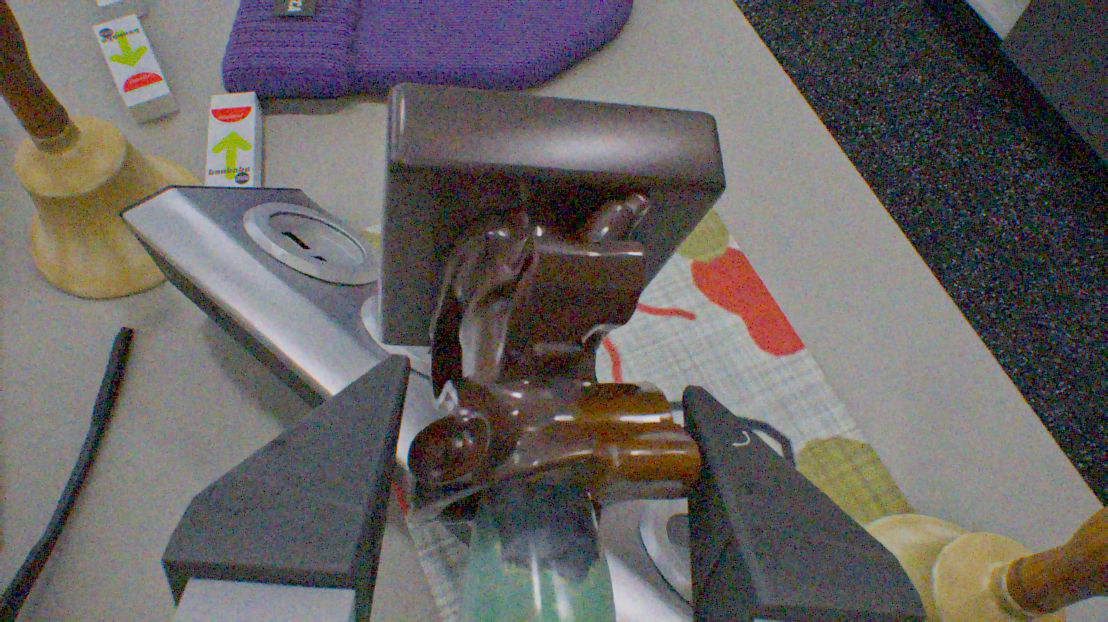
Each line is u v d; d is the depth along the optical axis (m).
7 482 0.318
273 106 0.421
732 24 0.468
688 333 0.364
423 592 0.305
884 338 0.370
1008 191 1.376
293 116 0.418
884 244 0.396
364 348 0.274
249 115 0.400
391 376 0.155
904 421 0.350
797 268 0.386
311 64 0.405
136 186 0.345
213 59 0.435
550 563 0.152
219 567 0.107
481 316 0.165
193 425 0.333
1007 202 1.364
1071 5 1.247
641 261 0.143
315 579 0.110
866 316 0.375
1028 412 0.355
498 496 0.164
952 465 0.341
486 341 0.161
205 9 0.453
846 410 0.349
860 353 0.365
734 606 0.126
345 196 0.394
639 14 0.469
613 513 0.264
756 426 0.343
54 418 0.332
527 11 0.439
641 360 0.356
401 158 0.144
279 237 0.320
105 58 0.414
